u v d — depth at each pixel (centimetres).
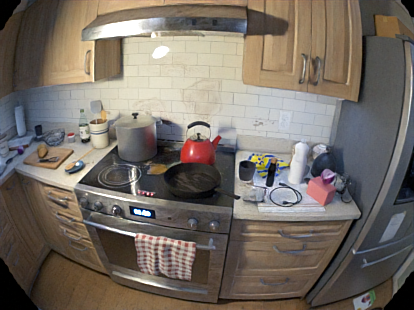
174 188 96.3
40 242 126.6
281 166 125.6
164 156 134.2
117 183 104.5
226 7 88.1
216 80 134.7
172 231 97.2
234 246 102.5
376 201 79.3
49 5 89.0
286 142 143.6
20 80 112.6
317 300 106.2
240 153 144.3
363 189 92.9
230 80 133.9
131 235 93.8
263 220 94.7
